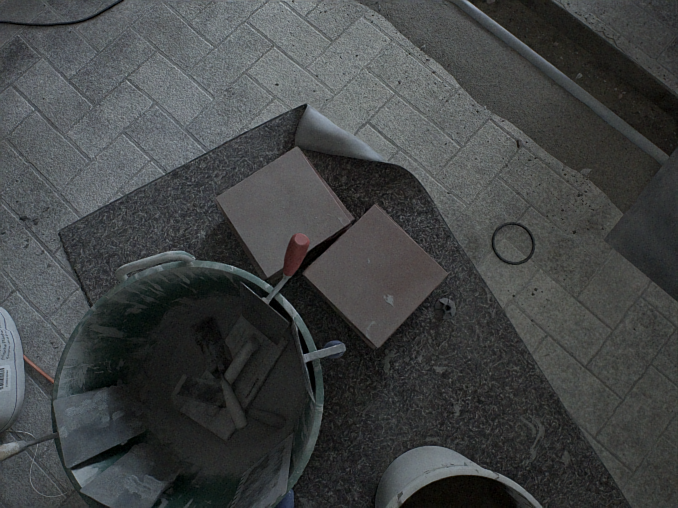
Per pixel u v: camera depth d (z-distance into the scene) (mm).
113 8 1254
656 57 1221
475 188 1146
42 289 1096
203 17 1247
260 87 1203
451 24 1250
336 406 1039
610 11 1250
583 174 1151
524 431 1027
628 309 1084
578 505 995
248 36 1234
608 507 994
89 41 1233
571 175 1152
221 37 1234
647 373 1054
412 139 1172
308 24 1241
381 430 1029
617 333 1073
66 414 693
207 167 1156
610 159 1166
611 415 1036
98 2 1258
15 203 1140
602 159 1165
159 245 1115
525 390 1045
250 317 837
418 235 1119
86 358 759
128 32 1238
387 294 971
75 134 1178
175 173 1153
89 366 771
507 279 1099
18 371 1006
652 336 1071
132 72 1213
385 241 994
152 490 719
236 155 1162
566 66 1293
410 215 1129
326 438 1025
